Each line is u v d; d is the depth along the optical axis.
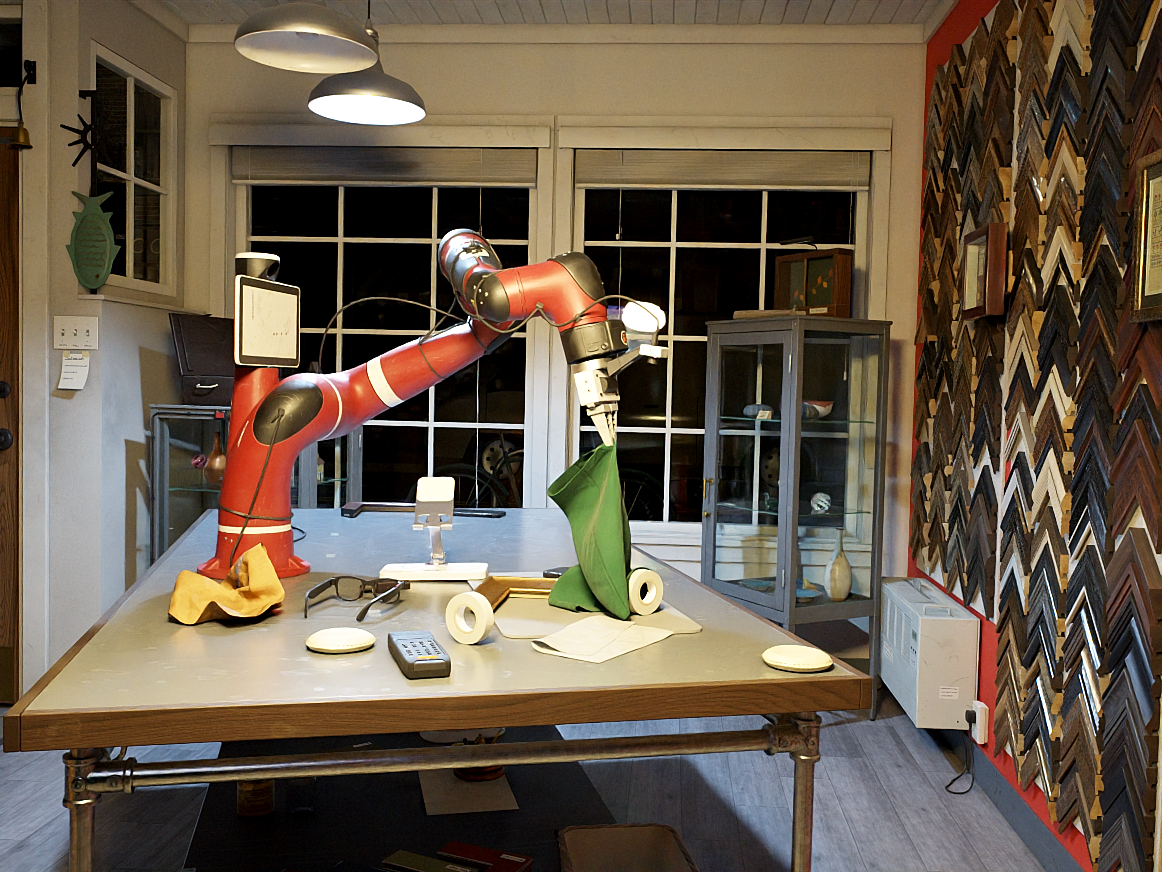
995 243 3.099
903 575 4.543
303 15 2.250
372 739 2.936
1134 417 2.276
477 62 4.580
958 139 3.793
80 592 3.918
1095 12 2.557
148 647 1.487
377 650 1.500
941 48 4.194
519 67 4.568
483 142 4.527
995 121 3.336
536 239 4.594
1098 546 2.467
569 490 1.768
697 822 3.075
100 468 3.892
